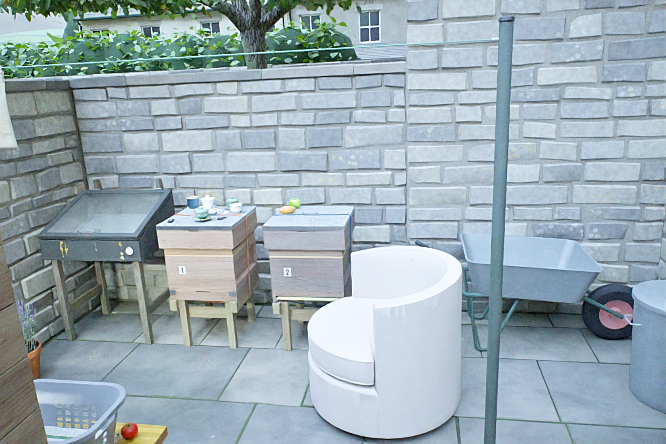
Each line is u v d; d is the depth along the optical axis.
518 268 3.052
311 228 3.120
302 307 3.744
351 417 2.503
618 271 3.579
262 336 3.627
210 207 3.644
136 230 3.386
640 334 2.663
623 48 3.214
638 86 3.272
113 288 4.340
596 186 3.463
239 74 3.667
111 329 3.842
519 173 3.526
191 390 3.028
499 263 1.718
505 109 1.587
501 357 3.221
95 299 4.224
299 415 2.756
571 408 2.706
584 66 3.292
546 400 2.780
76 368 3.327
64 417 1.883
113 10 3.873
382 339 2.347
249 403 2.879
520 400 2.791
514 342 3.387
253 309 3.831
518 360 3.175
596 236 3.547
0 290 0.984
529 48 3.303
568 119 3.391
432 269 2.811
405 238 3.799
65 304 3.610
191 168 3.941
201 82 3.755
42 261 3.661
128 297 4.344
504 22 1.525
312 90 3.631
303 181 3.818
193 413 2.815
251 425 2.694
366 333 2.553
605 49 3.247
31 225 3.551
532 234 3.628
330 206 3.571
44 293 3.666
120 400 1.751
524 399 2.797
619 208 3.470
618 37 3.218
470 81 3.429
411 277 2.947
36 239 3.575
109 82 3.841
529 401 2.779
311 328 2.721
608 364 3.088
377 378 2.400
